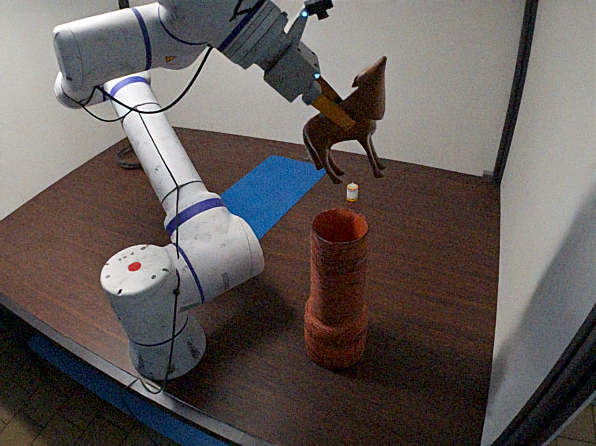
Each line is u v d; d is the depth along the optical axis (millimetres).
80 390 1738
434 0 1256
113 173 1745
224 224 897
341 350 849
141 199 1546
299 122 1802
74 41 458
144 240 1329
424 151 1617
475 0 1192
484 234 1260
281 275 1162
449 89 1422
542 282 635
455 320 985
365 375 877
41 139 1599
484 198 1432
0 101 1363
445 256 1187
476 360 880
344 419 792
